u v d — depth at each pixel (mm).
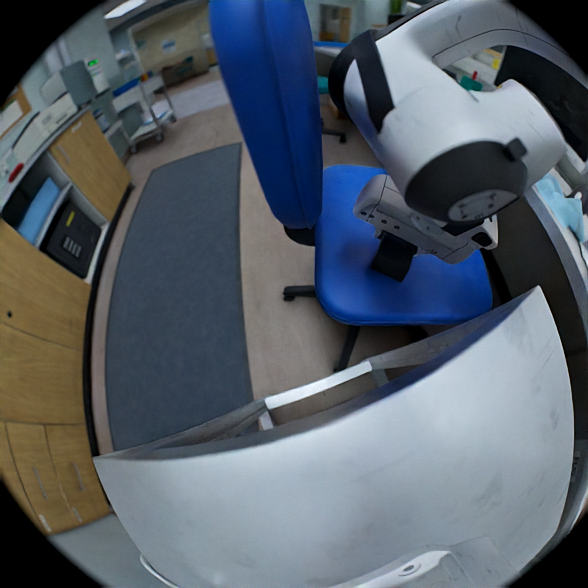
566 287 433
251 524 74
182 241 1046
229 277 954
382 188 242
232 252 1006
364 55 82
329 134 1335
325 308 392
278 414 736
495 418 93
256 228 1064
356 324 388
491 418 93
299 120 97
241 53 53
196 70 3560
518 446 79
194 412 725
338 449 95
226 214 1106
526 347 109
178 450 120
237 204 1133
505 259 802
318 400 756
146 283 953
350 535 70
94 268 893
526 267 667
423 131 81
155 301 914
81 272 803
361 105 109
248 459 93
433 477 83
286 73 67
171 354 817
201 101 2153
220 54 54
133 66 1576
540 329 113
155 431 676
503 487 66
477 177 77
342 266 396
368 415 102
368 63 84
